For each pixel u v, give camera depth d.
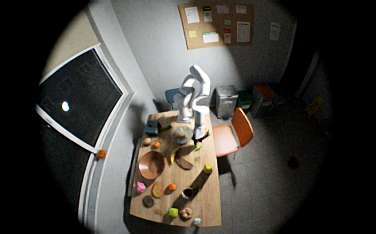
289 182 0.780
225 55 1.212
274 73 1.307
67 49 0.288
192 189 0.568
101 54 0.701
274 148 1.218
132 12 0.681
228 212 0.847
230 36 0.964
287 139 1.213
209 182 0.639
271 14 0.554
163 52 1.199
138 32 0.922
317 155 0.731
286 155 1.060
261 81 1.497
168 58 1.278
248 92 1.606
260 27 0.768
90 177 0.489
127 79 1.081
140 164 0.769
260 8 0.548
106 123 0.820
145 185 0.685
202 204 0.537
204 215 0.477
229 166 1.277
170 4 0.672
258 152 1.276
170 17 0.811
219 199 0.536
